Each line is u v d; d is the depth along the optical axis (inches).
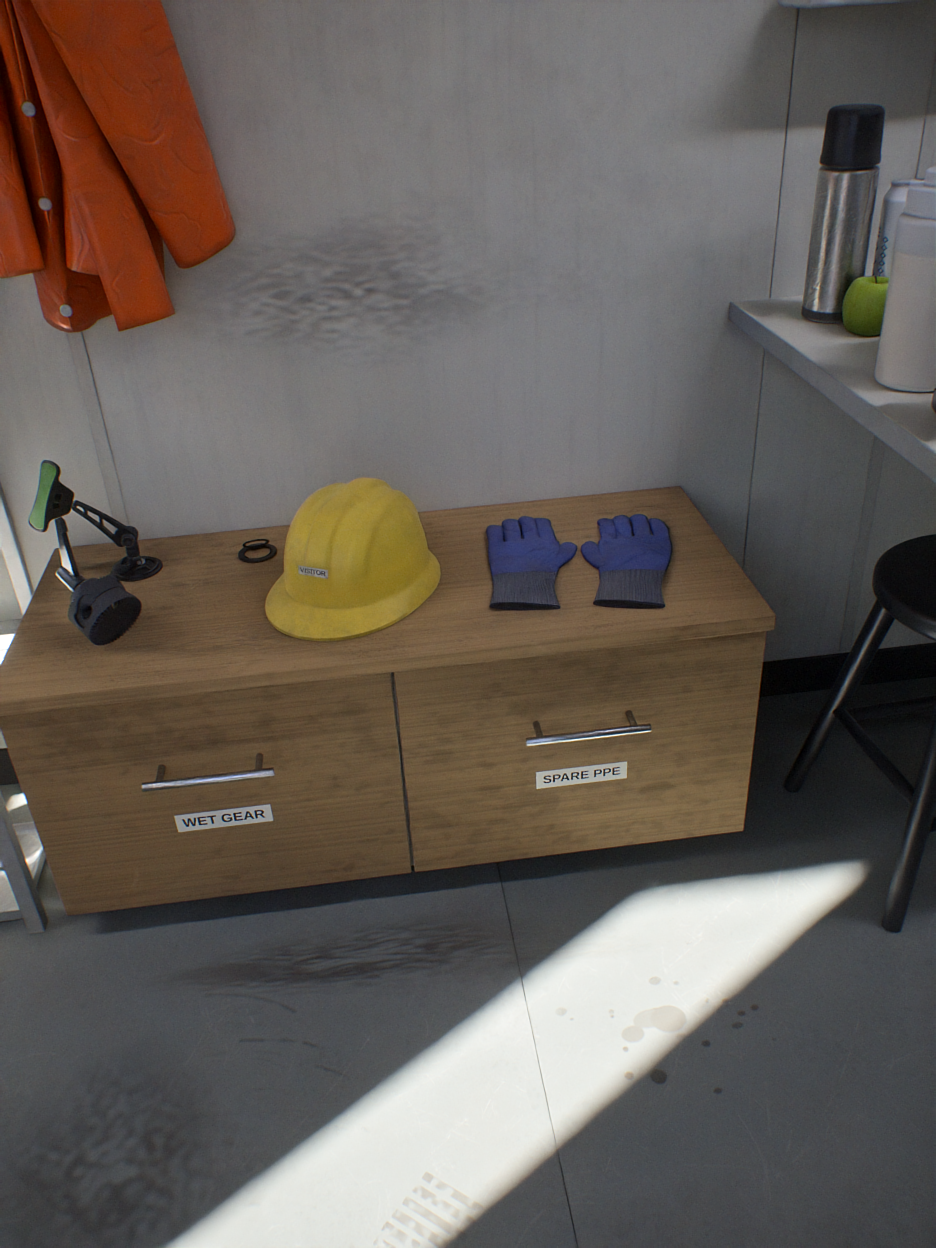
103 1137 49.43
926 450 41.48
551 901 60.59
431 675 53.29
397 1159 47.73
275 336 59.04
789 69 55.11
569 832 60.07
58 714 51.80
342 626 53.25
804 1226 44.25
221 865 58.17
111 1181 47.55
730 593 54.99
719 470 66.79
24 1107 51.00
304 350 59.65
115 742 53.07
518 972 56.38
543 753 56.82
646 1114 48.97
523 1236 44.51
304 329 59.04
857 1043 51.59
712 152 56.79
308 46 51.91
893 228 53.78
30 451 60.75
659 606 53.87
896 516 70.17
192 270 56.68
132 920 61.04
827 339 54.00
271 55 51.92
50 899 62.83
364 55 52.41
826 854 62.63
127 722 52.53
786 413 65.30
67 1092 51.58
